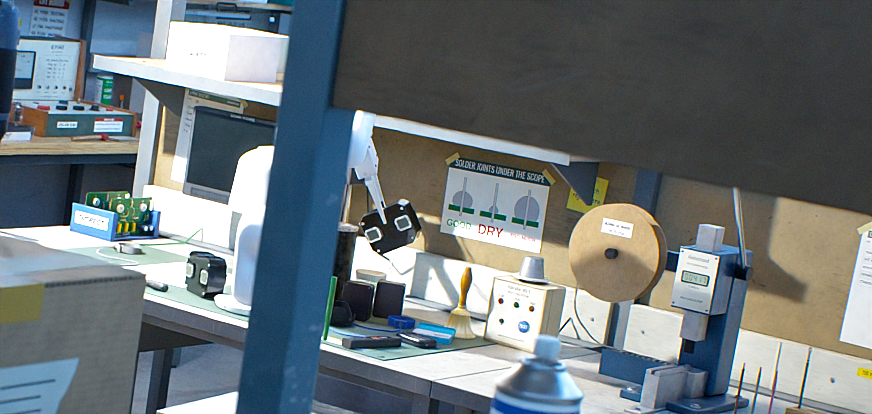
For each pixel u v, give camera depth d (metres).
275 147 1.479
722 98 1.281
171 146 5.734
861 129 1.230
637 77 1.315
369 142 4.570
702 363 4.446
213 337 4.741
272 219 1.485
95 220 5.494
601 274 4.506
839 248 4.609
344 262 4.870
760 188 1.270
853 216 4.585
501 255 5.127
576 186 4.876
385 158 5.314
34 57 7.764
